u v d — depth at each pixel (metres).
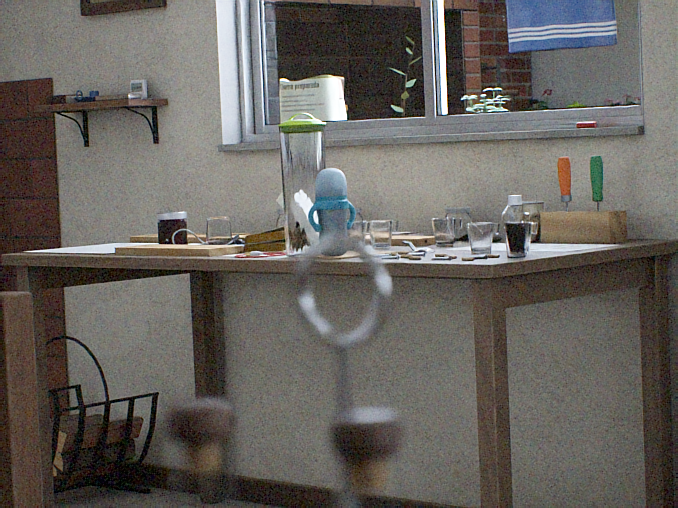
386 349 4.619
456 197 4.421
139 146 5.226
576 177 4.170
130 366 5.329
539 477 4.309
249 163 4.916
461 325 4.441
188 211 5.101
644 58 4.018
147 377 5.279
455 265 3.524
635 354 4.094
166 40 5.110
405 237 4.208
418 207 4.508
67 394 5.539
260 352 4.942
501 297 3.526
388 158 4.565
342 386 0.671
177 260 4.087
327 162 4.713
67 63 5.426
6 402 2.714
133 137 5.241
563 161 4.039
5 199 5.682
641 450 4.102
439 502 4.534
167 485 5.242
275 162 4.846
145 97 5.126
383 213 4.590
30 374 2.738
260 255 4.040
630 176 4.067
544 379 4.277
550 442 4.279
